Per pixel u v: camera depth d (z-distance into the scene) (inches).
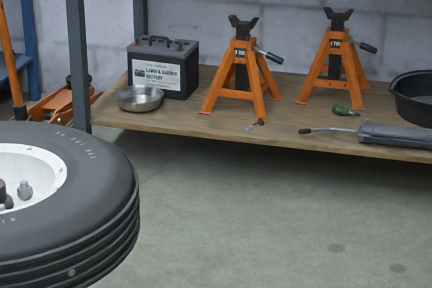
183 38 119.54
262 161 108.76
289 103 106.53
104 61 124.06
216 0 116.09
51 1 122.27
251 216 96.36
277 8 114.42
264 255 89.17
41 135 51.39
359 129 95.79
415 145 93.60
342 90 110.52
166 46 106.67
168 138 114.75
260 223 94.99
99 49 123.47
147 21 118.22
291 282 84.82
